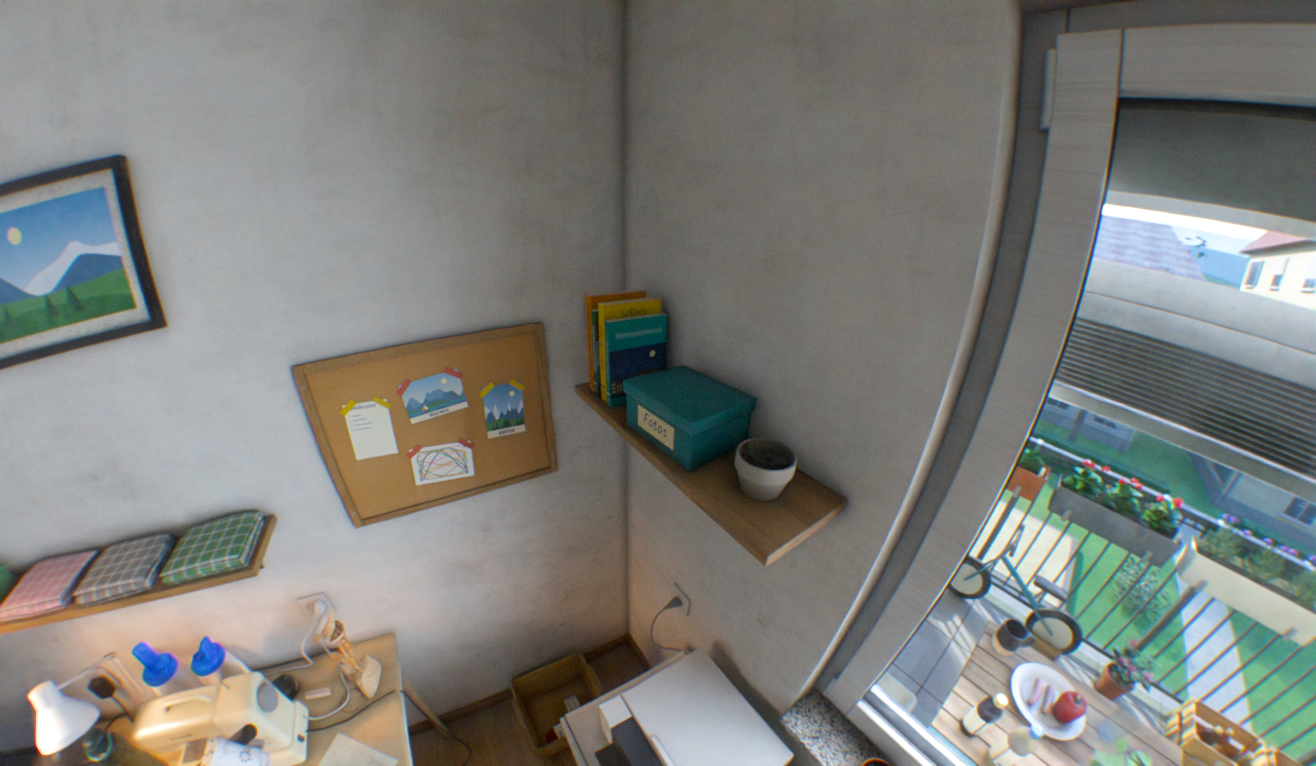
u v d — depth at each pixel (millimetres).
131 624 540
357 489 815
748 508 537
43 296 322
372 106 576
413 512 911
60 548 413
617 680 1521
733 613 882
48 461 381
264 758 428
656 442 690
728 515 524
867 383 484
